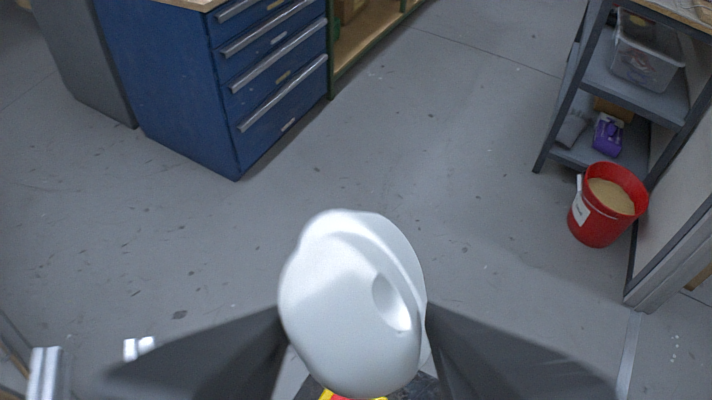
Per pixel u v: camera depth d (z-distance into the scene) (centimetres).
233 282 142.6
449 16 277.0
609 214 137.9
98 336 126.1
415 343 11.1
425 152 186.9
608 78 141.0
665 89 140.5
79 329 127.0
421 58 238.2
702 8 103.4
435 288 143.4
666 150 138.9
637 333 130.7
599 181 156.2
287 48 153.1
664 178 144.7
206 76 131.4
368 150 186.6
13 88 220.4
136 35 135.9
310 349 11.2
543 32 271.7
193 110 149.9
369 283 11.1
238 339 9.6
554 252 153.7
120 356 122.5
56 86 219.5
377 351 11.0
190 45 124.5
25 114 202.6
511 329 133.5
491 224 161.9
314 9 161.4
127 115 184.3
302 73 171.8
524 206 168.2
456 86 221.1
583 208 148.2
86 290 136.8
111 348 123.9
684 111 131.9
